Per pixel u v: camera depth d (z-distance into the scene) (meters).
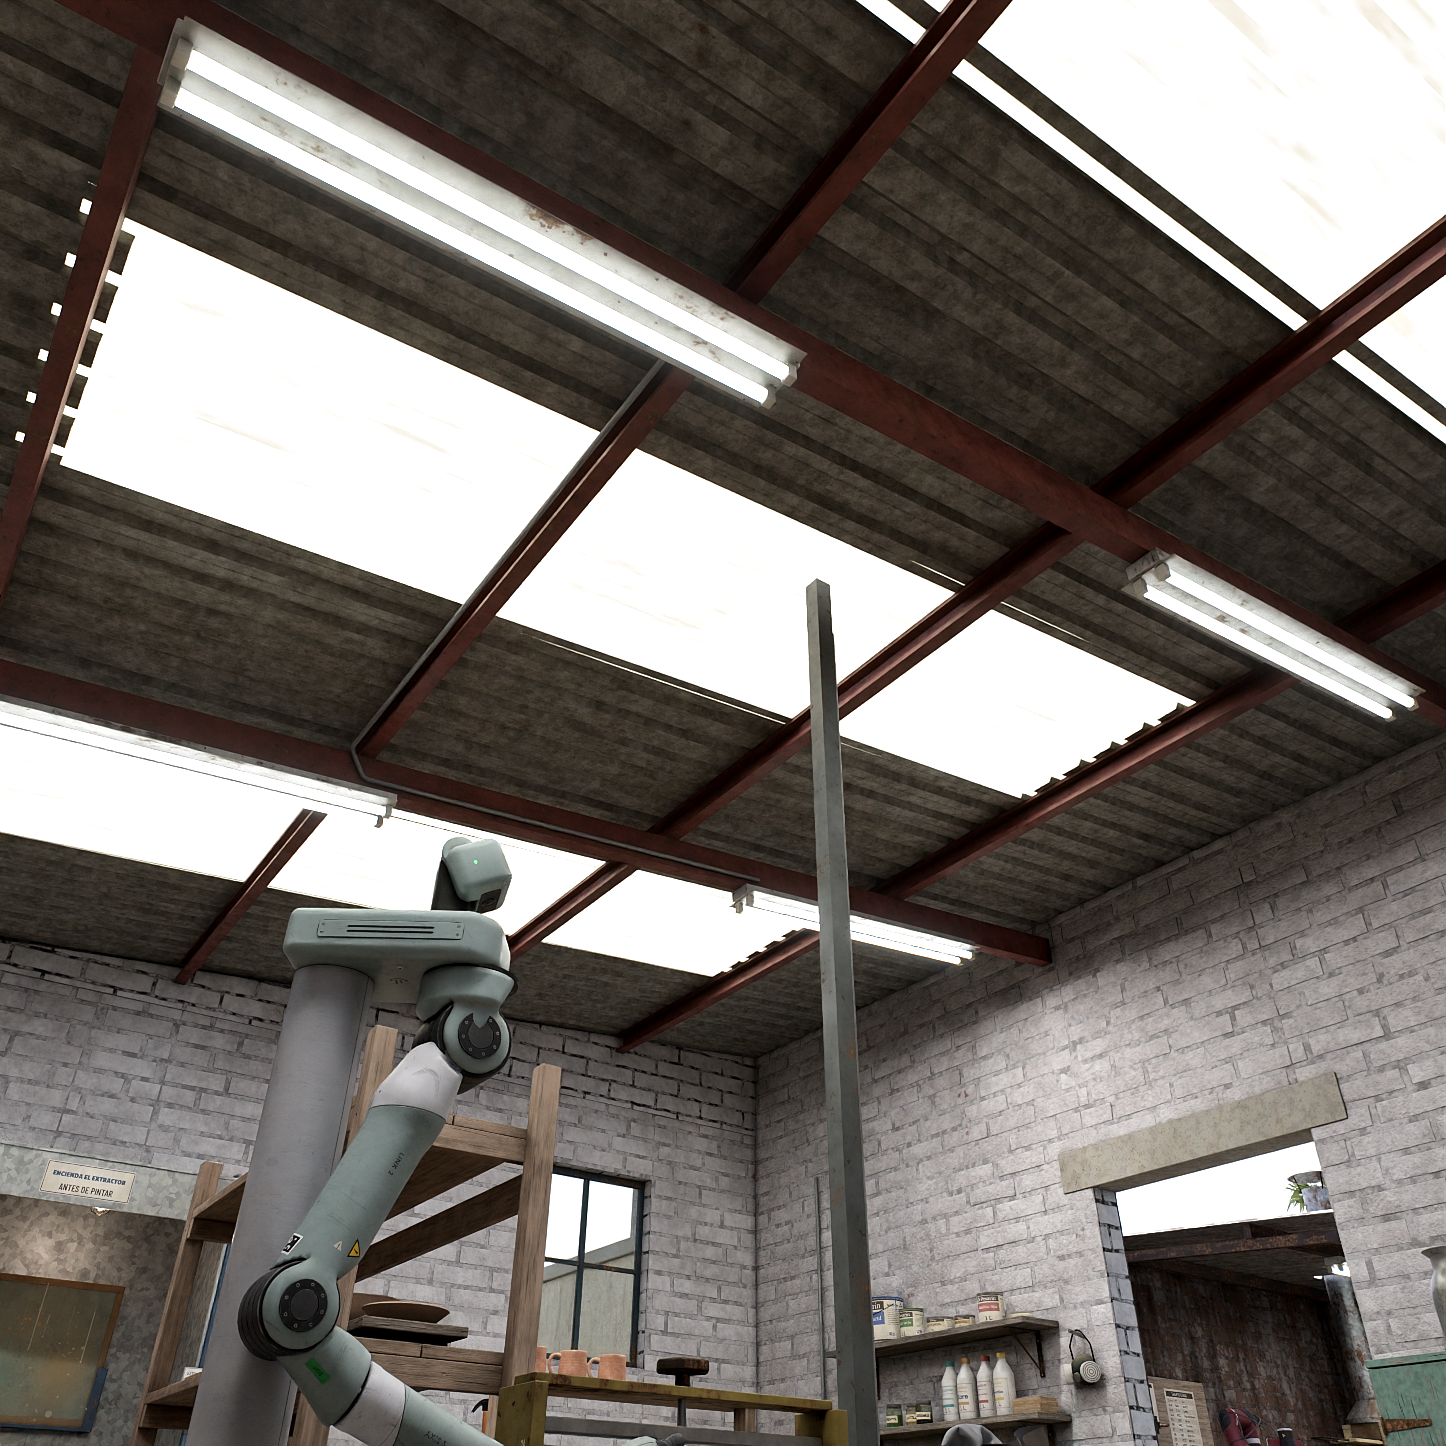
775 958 5.810
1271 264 2.687
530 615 3.566
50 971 5.258
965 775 4.559
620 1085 6.628
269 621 3.521
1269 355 2.849
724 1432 1.969
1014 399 2.946
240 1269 1.565
